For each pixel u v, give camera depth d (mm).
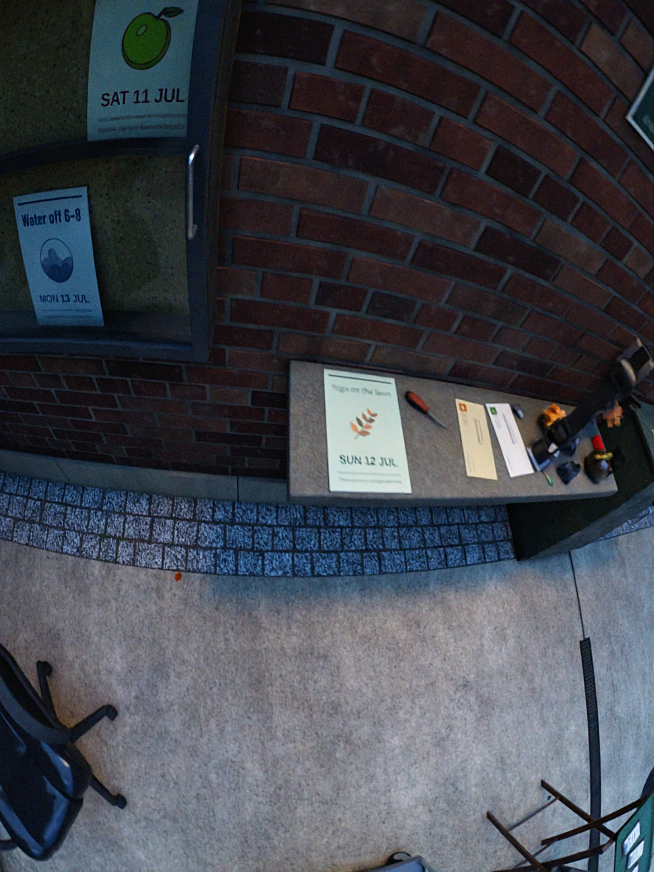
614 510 1322
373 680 1432
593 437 1240
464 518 1964
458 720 1429
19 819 326
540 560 1995
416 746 1327
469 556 1859
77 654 1048
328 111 477
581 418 913
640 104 392
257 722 1208
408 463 905
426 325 895
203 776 1021
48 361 776
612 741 1508
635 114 413
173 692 1150
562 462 1105
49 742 511
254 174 547
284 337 878
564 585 1964
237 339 861
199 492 1505
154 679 1144
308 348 918
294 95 448
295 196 595
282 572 1539
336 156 543
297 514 1685
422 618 1632
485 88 448
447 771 1292
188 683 1190
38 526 1195
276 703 1270
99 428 1067
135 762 941
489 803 1235
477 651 1624
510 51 388
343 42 387
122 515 1394
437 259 737
